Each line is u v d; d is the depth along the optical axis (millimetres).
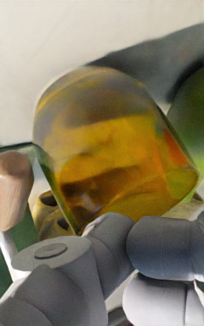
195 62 295
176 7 236
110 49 240
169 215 426
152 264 92
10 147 275
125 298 106
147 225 94
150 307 101
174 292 101
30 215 282
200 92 277
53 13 198
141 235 94
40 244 95
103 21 218
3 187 188
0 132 258
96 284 87
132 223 107
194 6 242
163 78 293
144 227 94
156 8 229
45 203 371
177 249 89
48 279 77
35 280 76
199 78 281
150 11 228
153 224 94
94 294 86
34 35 204
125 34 235
